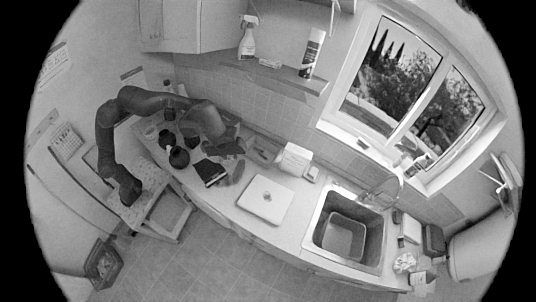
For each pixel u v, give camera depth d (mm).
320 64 554
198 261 1076
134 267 775
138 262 831
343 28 391
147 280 754
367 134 800
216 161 814
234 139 530
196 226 1298
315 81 536
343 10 321
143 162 823
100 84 429
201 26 362
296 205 735
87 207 530
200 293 870
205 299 843
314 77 575
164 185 803
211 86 944
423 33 259
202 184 706
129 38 441
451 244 472
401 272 473
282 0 392
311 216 707
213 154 631
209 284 956
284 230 640
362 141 743
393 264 545
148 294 657
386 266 540
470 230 339
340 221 921
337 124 838
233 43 566
